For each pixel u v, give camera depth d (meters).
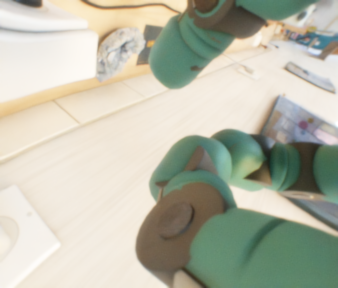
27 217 0.162
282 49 2.233
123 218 0.198
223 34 0.067
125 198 0.216
